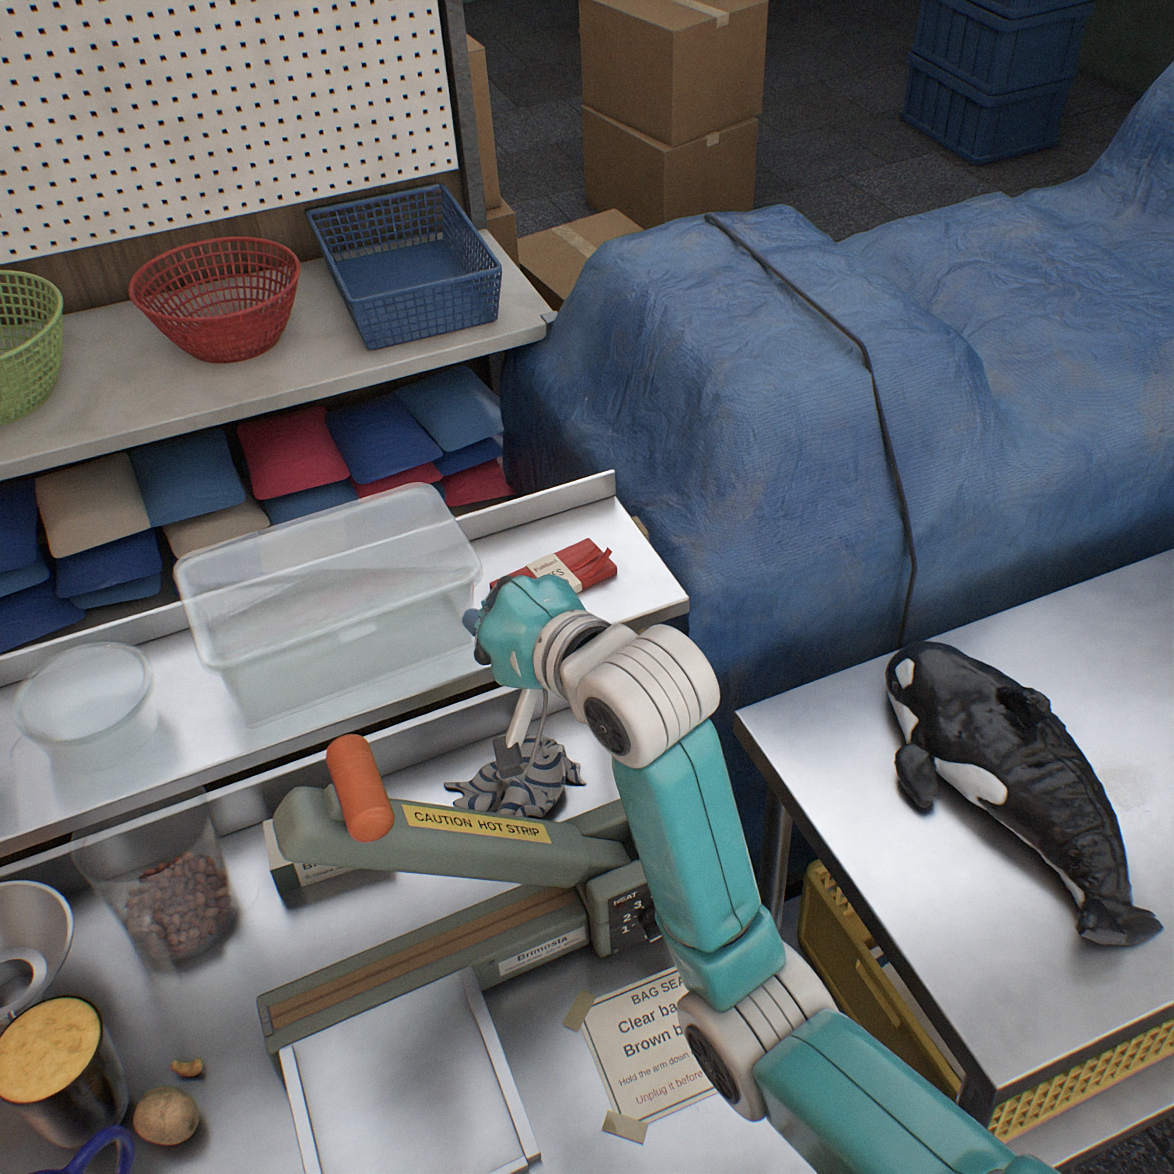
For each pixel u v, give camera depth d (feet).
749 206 13.133
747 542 4.934
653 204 12.598
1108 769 4.489
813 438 4.964
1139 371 5.574
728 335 5.250
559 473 6.112
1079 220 7.005
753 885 2.627
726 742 5.500
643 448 5.391
